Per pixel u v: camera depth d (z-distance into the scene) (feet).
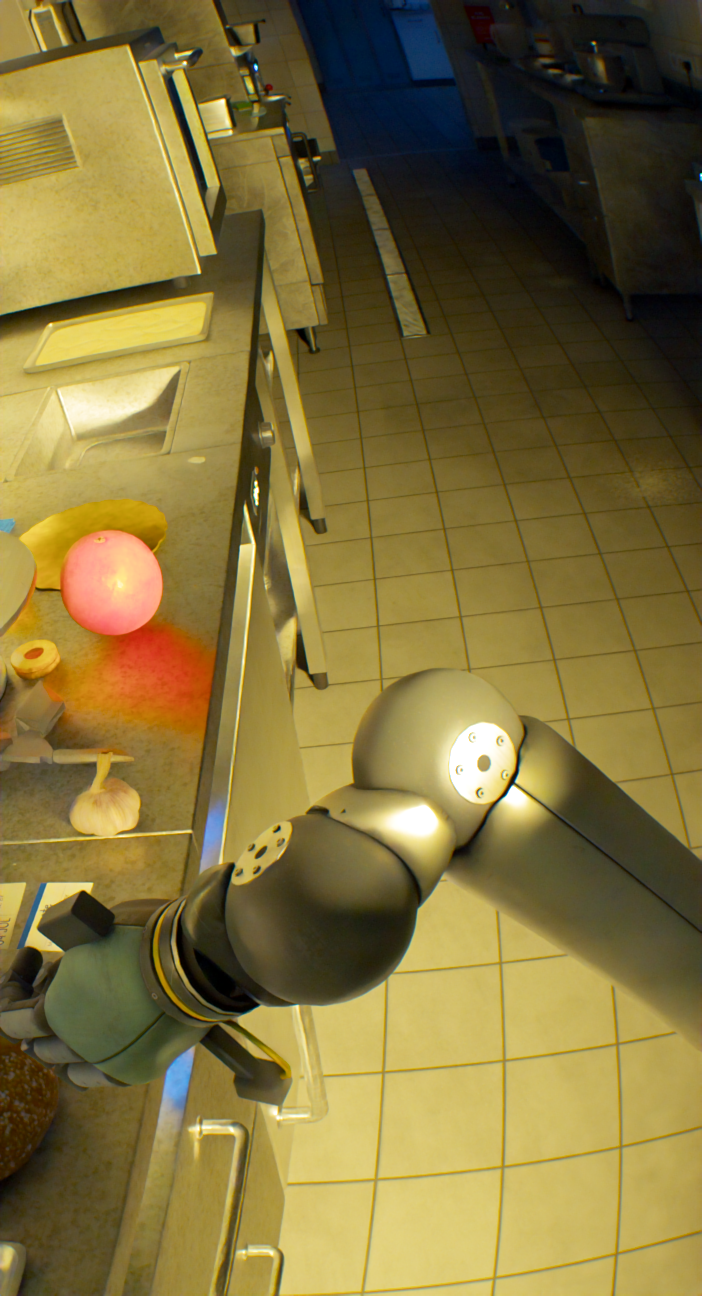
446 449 9.918
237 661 4.019
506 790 1.292
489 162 18.684
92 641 3.791
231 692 3.888
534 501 8.769
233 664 4.012
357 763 1.393
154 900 1.720
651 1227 3.738
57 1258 2.032
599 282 12.193
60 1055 1.713
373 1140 4.894
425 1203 4.485
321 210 17.994
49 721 3.404
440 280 13.622
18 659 3.743
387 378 11.538
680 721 6.236
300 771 5.226
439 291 13.292
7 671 3.809
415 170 19.127
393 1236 4.407
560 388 10.235
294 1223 4.675
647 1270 3.547
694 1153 3.936
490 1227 4.217
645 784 5.975
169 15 12.477
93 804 2.946
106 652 3.712
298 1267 4.463
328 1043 5.468
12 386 6.080
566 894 1.294
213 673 3.438
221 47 12.627
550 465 9.136
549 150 13.688
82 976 1.608
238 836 3.540
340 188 19.063
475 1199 4.384
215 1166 2.889
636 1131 4.240
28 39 9.771
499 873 1.312
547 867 1.287
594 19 8.862
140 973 1.553
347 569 8.861
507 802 1.276
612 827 1.286
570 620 7.420
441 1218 4.379
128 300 6.768
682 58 8.690
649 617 7.117
